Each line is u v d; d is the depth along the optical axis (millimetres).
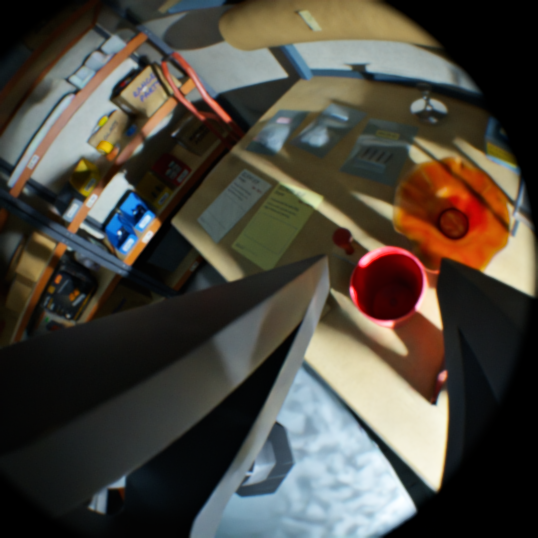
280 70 918
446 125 412
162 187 1856
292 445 474
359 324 411
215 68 1220
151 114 1423
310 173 615
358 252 445
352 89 648
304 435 471
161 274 2209
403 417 297
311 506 373
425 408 281
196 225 799
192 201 871
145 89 1325
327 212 542
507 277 256
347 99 643
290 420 505
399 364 340
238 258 641
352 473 370
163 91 1381
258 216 657
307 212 572
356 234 481
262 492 441
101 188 1444
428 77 436
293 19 365
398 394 320
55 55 1176
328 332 440
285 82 982
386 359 357
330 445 429
